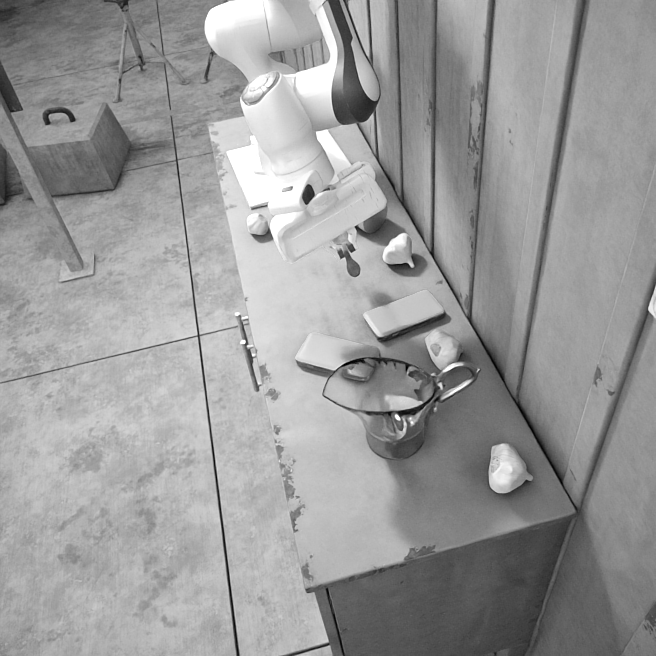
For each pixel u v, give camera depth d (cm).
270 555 195.8
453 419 101.3
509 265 93.8
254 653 176.3
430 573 93.1
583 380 79.4
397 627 104.7
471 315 117.0
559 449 91.8
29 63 500.0
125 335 271.5
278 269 131.9
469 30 87.9
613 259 66.3
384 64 134.1
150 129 401.2
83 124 346.3
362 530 89.7
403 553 86.8
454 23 92.4
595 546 87.6
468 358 109.8
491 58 83.2
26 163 264.2
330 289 125.9
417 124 121.5
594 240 69.0
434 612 104.0
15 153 260.4
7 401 251.8
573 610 101.6
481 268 105.8
